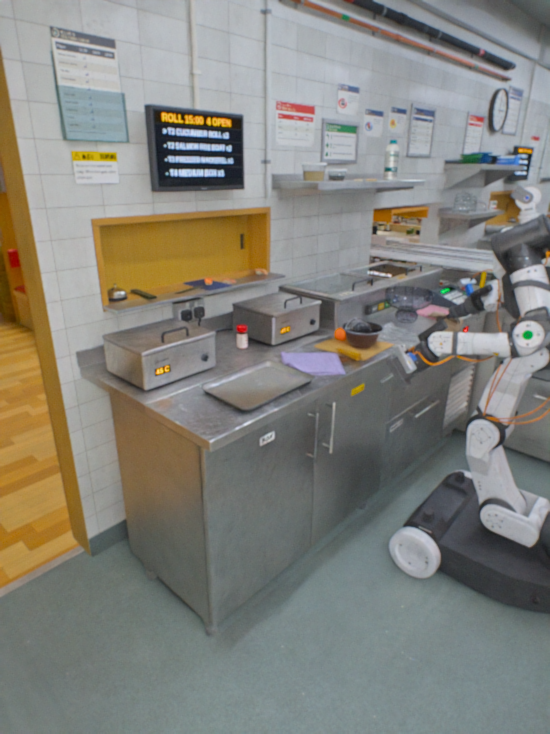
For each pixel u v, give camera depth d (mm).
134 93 1634
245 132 2019
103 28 1508
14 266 4760
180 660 1607
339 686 1530
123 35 1557
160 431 1451
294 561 2017
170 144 1702
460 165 3260
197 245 2147
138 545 1819
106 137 1590
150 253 1963
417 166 3091
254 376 1677
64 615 1765
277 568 1765
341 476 1936
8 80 1363
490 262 2796
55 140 1494
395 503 2372
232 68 1889
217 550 1475
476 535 1926
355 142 2560
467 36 3109
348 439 1895
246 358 1840
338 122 2410
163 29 1647
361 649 1649
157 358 1544
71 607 1798
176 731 1405
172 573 1675
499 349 1419
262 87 2021
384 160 2807
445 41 2856
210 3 1748
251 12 1883
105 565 1989
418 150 3039
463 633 1709
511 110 3906
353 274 2590
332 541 2127
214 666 1589
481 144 3658
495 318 2663
